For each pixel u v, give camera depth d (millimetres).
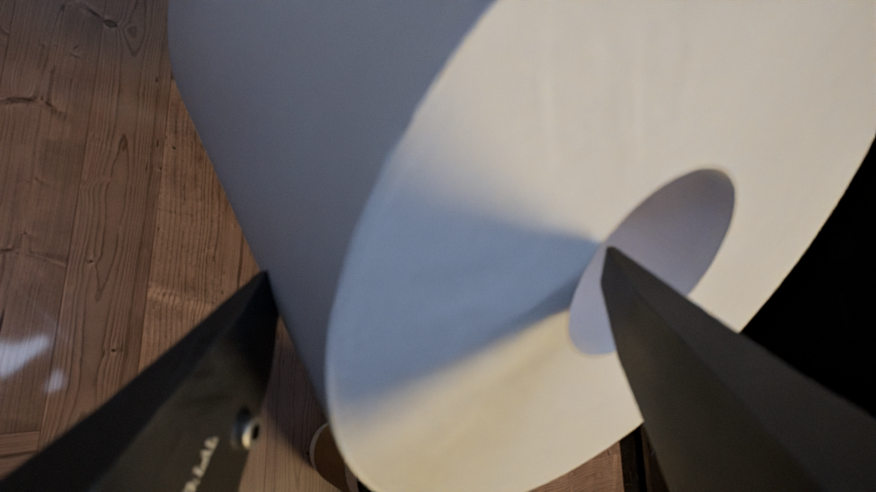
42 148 318
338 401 77
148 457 66
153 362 77
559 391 117
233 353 85
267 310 99
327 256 67
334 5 81
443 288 75
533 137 68
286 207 81
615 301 92
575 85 66
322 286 68
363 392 79
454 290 77
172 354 79
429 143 59
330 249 66
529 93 63
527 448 125
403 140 57
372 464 92
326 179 69
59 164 323
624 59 68
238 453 88
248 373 90
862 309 6122
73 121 332
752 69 85
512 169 69
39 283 305
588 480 633
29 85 320
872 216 3049
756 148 101
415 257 68
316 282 70
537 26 58
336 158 67
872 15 95
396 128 58
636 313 82
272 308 102
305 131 77
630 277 85
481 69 57
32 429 292
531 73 61
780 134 103
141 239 346
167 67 378
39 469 61
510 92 61
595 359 117
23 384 293
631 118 76
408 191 62
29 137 315
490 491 127
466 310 81
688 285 124
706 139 90
